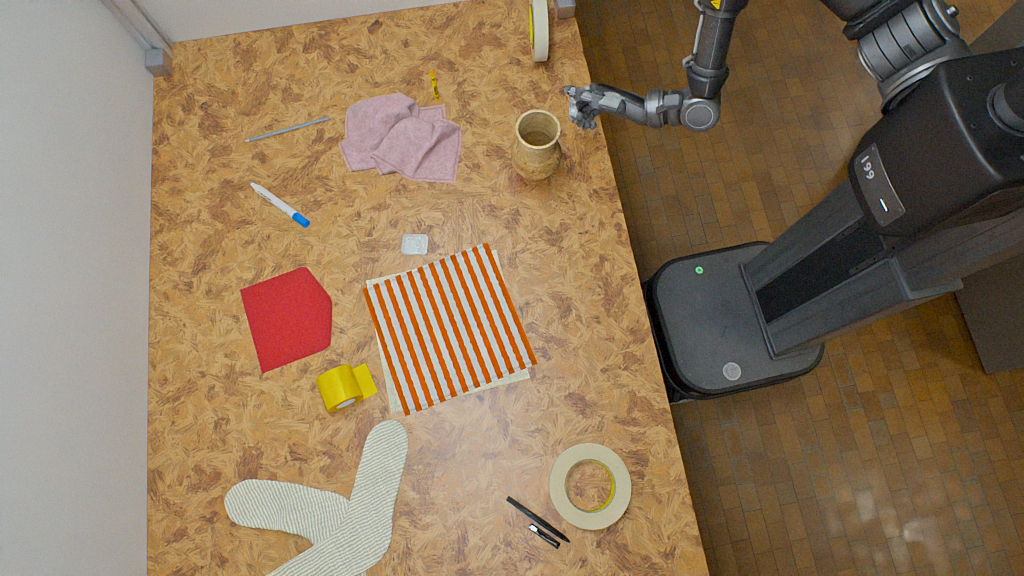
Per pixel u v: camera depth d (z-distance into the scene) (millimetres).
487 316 1058
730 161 2047
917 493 1723
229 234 1108
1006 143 646
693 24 2217
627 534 953
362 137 1135
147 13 1143
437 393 1018
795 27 2214
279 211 1122
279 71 1215
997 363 1759
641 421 1006
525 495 971
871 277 1136
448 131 1150
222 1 1158
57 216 864
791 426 1782
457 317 1058
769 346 1600
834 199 1200
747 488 1730
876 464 1748
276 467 984
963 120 655
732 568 1666
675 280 1663
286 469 983
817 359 1597
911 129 727
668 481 977
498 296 1069
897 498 1719
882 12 738
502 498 970
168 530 955
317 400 1017
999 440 1767
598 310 1064
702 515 1708
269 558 943
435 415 1009
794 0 2251
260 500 965
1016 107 627
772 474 1741
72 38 962
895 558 1671
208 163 1152
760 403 1802
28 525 722
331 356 1040
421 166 1145
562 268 1087
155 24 1169
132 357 993
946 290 1047
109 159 1015
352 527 949
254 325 1055
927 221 748
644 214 1988
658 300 1647
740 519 1704
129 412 961
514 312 1061
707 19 874
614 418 1007
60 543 769
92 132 979
